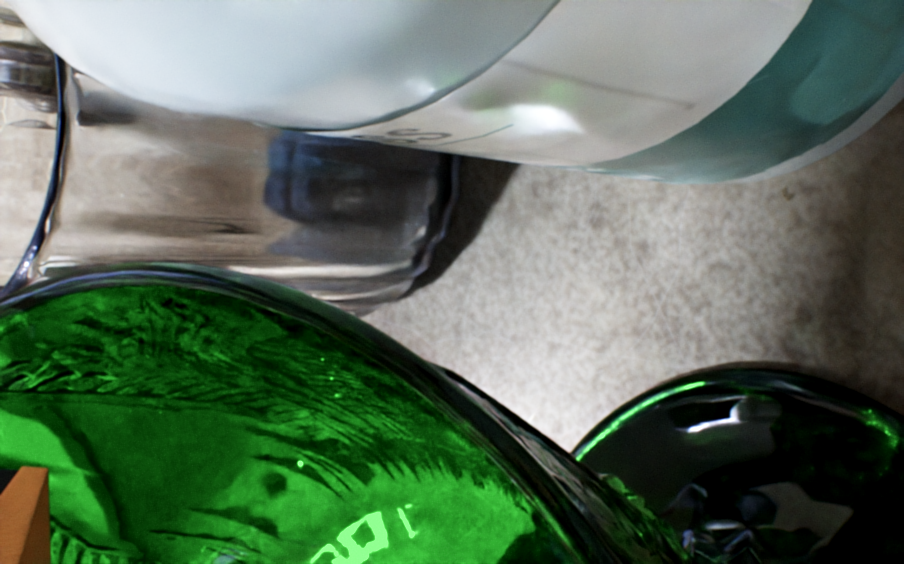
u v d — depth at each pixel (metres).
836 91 0.201
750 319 0.241
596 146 0.183
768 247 0.239
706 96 0.178
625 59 0.157
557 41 0.145
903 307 0.226
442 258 0.278
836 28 0.186
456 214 0.276
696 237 0.247
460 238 0.275
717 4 0.160
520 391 0.267
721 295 0.244
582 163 0.195
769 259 0.239
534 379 0.265
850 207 0.231
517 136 0.169
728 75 0.176
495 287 0.270
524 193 0.267
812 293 0.235
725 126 0.192
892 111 0.227
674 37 0.159
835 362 0.232
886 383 0.228
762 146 0.208
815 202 0.234
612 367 0.256
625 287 0.255
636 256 0.253
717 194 0.244
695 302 0.247
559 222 0.262
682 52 0.164
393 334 0.284
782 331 0.238
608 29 0.149
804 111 0.201
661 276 0.250
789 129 0.205
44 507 0.122
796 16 0.175
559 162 0.192
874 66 0.203
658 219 0.251
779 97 0.191
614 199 0.256
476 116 0.156
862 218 0.230
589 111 0.167
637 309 0.253
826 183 0.233
